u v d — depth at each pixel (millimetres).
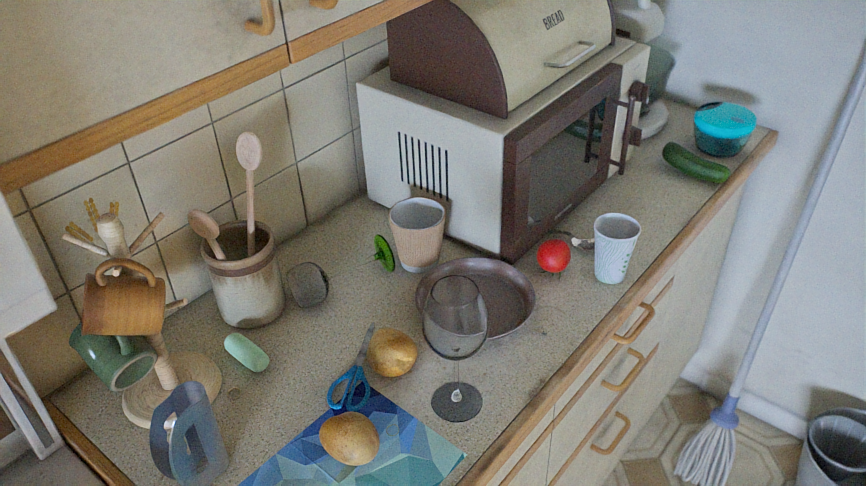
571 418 1362
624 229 1266
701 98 1761
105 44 653
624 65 1358
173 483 984
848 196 1650
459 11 1147
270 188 1317
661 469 2008
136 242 954
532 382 1102
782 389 2040
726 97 1719
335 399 1089
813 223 1736
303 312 1243
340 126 1402
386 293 1275
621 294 1252
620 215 1257
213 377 1110
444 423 1047
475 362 1138
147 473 998
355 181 1502
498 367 1129
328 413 1068
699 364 2193
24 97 616
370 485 970
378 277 1310
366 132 1383
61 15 614
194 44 724
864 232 1668
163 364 1060
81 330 919
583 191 1432
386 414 1063
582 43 1312
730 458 1864
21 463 1037
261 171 1285
